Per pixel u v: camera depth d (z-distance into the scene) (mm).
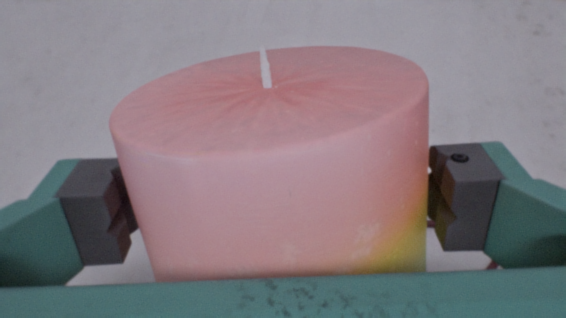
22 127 319
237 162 70
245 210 74
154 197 80
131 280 261
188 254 82
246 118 82
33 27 372
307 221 75
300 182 72
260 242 76
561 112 321
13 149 309
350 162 73
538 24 367
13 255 81
